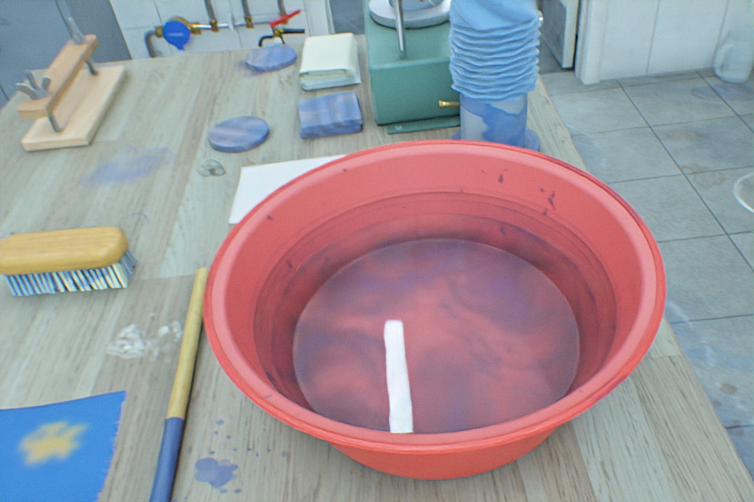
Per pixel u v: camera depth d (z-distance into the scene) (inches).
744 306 64.21
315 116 34.25
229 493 19.11
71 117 36.72
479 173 23.80
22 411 22.12
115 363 23.37
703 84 97.19
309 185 23.05
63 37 78.62
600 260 20.79
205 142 34.63
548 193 22.54
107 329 24.70
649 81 99.44
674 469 18.41
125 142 35.36
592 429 19.58
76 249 25.36
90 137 35.61
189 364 22.38
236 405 21.46
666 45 97.74
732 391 57.08
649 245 18.84
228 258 20.26
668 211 76.08
